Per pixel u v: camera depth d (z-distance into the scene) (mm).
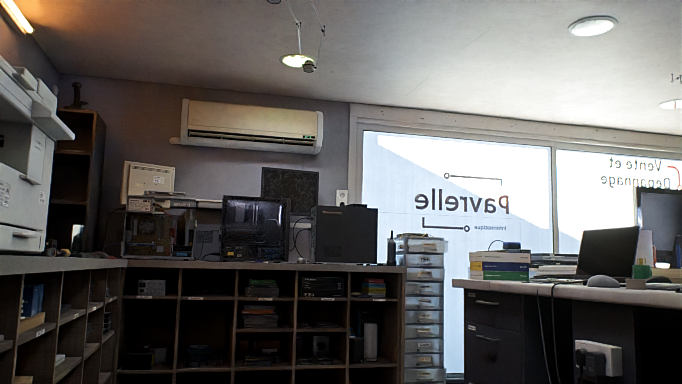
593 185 4864
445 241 4385
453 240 4403
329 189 4154
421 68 3513
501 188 4570
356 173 4245
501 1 2608
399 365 3492
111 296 3015
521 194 4611
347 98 4182
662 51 3148
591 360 1554
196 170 3920
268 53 3326
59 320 1786
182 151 3911
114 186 3767
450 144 4498
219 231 3356
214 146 3951
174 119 3923
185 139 3785
